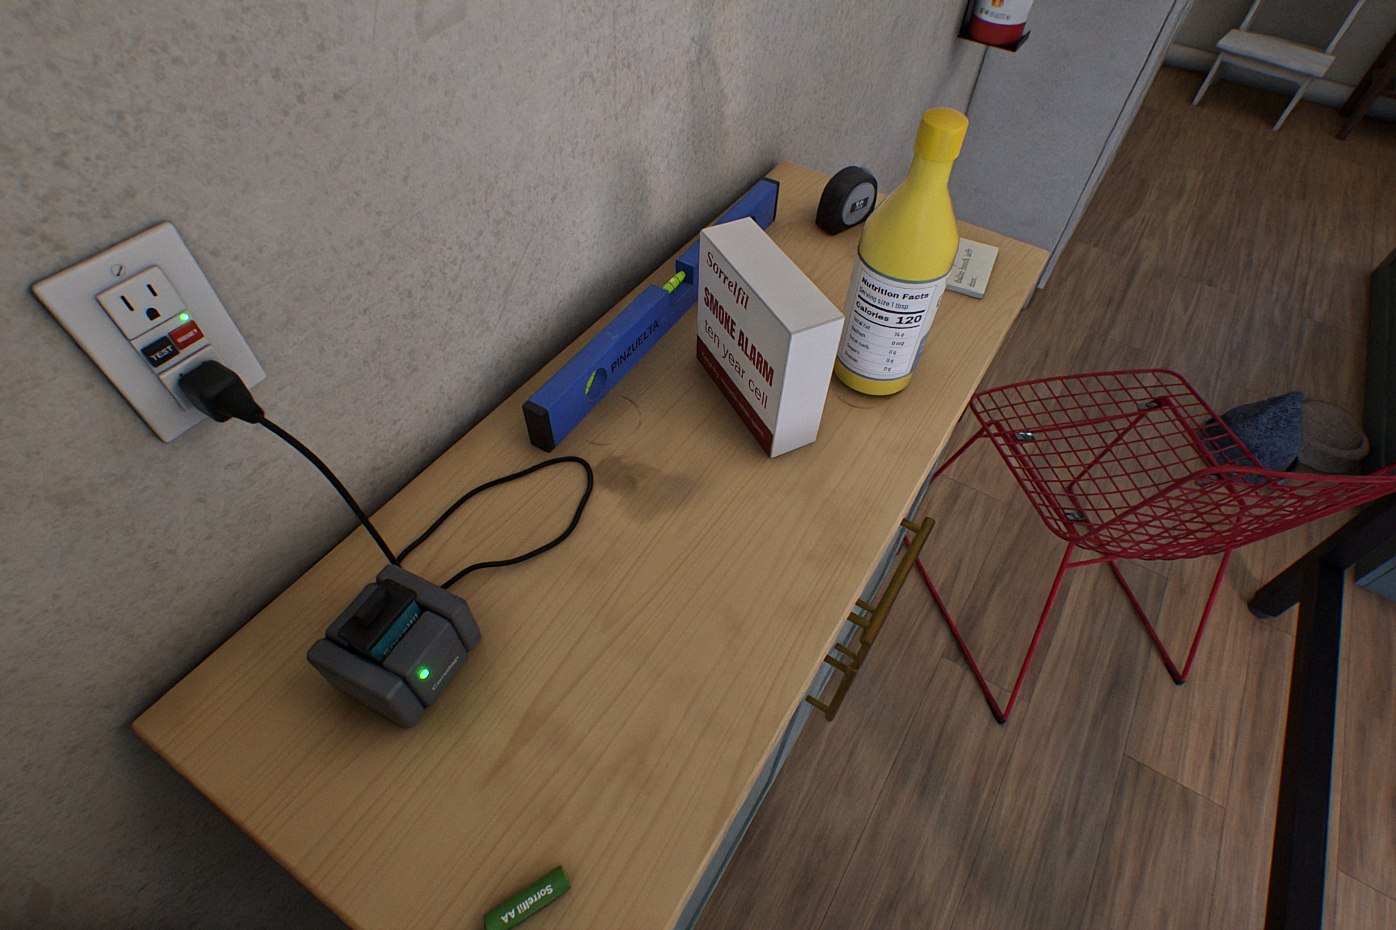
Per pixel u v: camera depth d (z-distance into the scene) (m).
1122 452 1.825
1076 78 1.713
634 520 0.602
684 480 0.631
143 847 0.561
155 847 0.572
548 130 0.593
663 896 0.432
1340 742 1.378
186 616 0.500
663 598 0.558
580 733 0.490
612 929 0.420
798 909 1.166
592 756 0.481
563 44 0.565
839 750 1.328
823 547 0.594
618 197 0.720
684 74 0.723
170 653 0.502
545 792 0.466
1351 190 2.709
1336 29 3.005
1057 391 1.956
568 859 0.442
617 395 0.693
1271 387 2.002
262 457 0.496
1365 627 1.537
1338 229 2.533
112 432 0.403
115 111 0.339
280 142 0.411
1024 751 1.342
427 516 0.596
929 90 1.506
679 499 0.618
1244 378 2.021
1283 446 1.712
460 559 0.572
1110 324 2.147
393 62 0.449
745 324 0.597
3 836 0.455
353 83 0.433
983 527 1.660
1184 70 3.346
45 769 0.460
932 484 1.734
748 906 1.166
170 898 0.614
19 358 0.350
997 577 1.577
